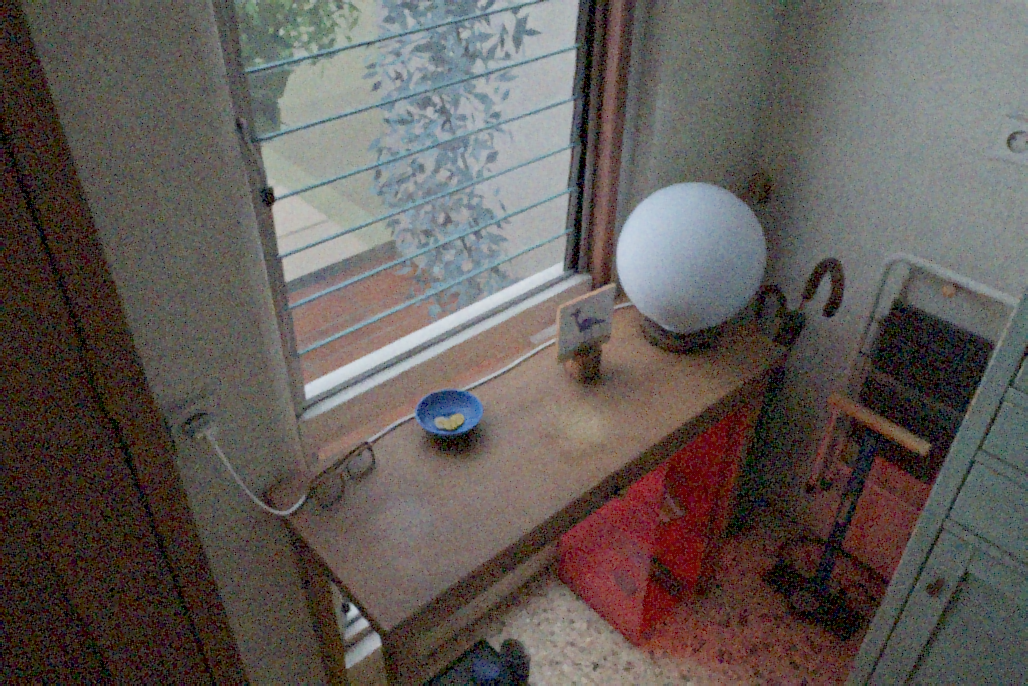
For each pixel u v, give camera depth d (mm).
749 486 2022
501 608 1948
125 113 883
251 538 1308
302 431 1339
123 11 836
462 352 1519
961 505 1309
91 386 952
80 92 844
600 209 1588
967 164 1485
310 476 1278
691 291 1381
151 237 967
